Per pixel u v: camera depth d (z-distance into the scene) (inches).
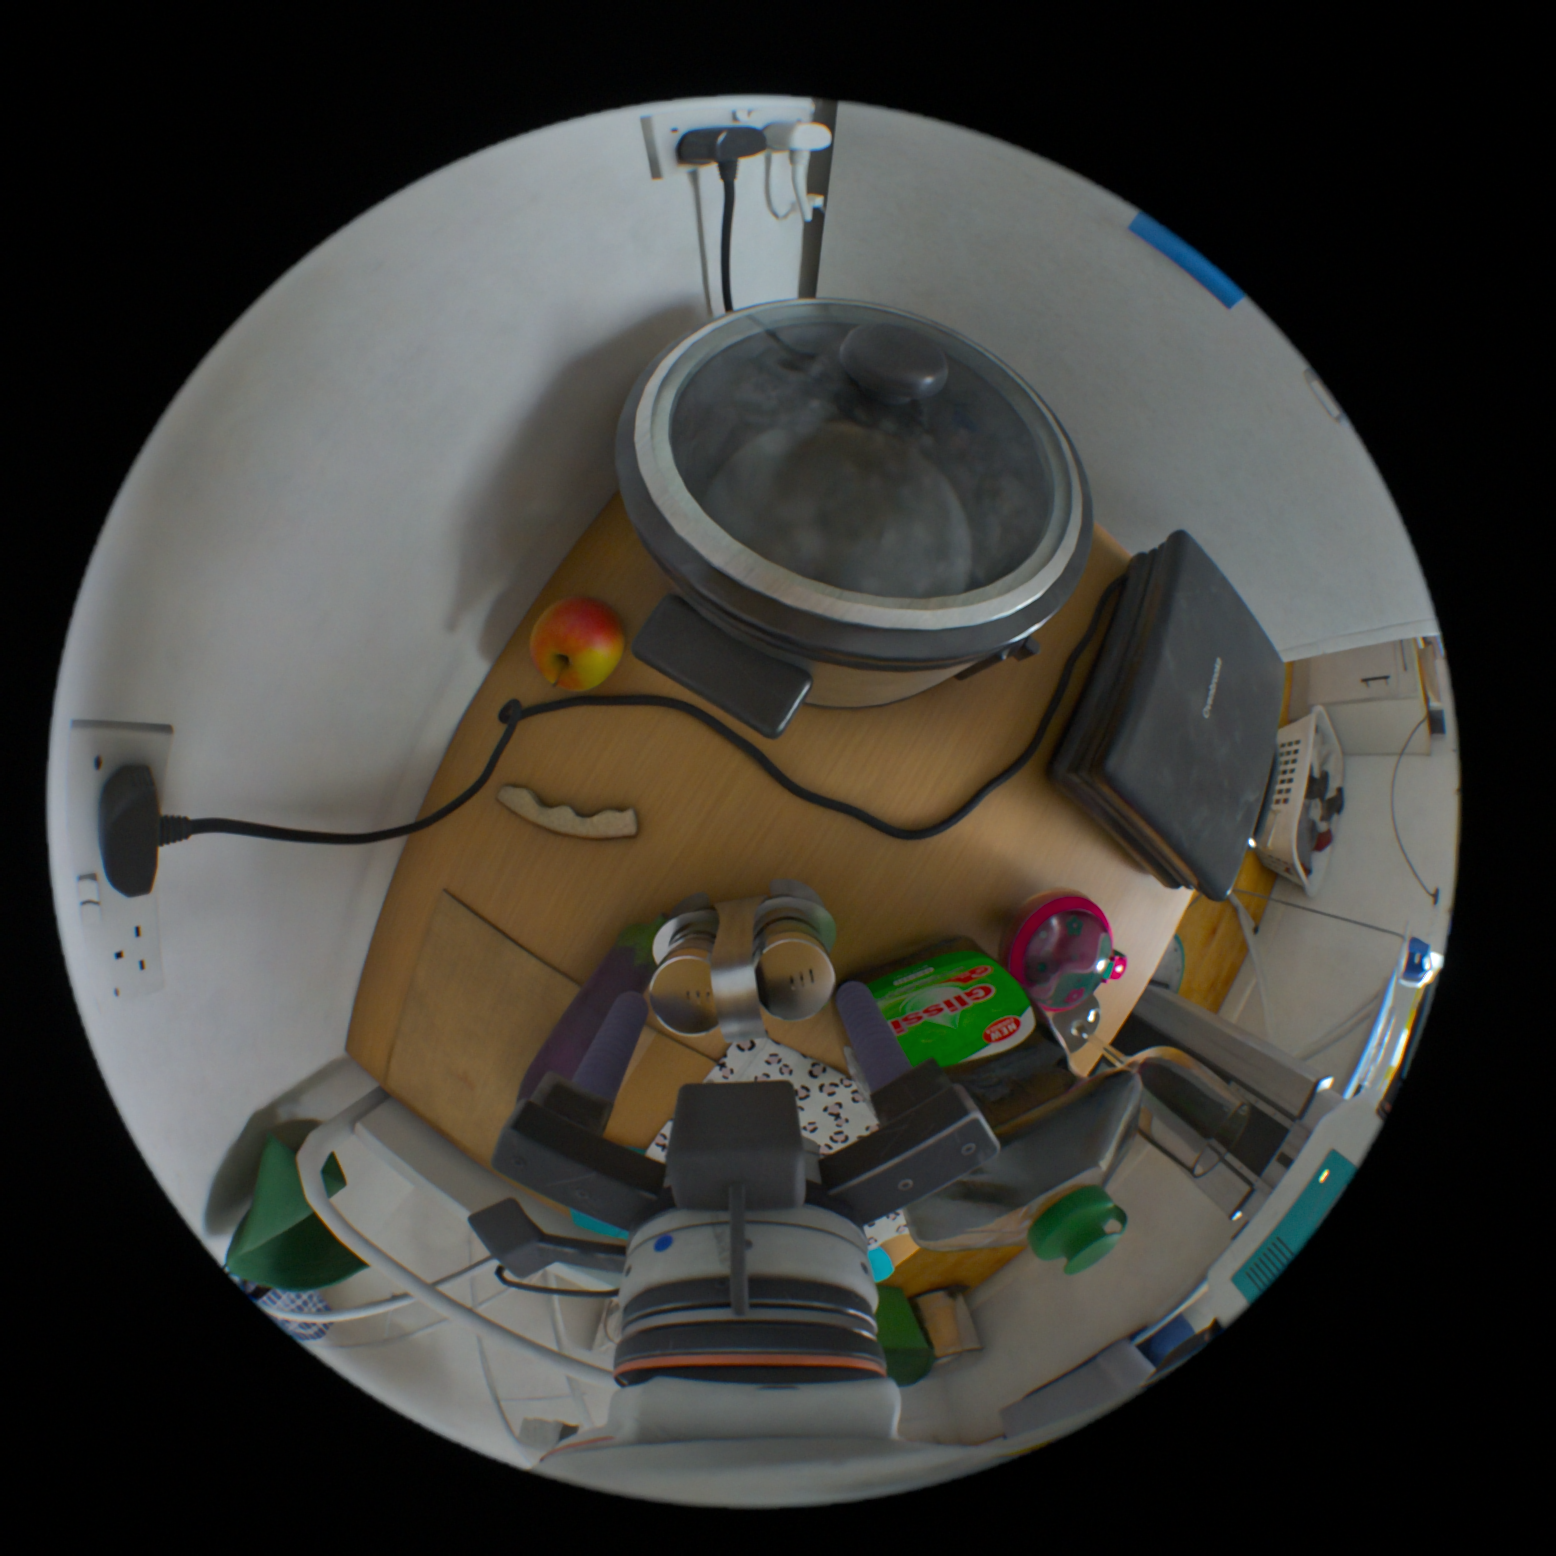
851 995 8.91
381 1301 8.21
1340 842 31.10
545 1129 4.67
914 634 7.36
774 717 8.97
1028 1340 27.56
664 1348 2.20
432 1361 12.04
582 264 5.19
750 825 13.84
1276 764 10.87
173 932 4.53
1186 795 10.00
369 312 2.60
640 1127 14.04
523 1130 4.46
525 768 13.84
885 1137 4.88
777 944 9.63
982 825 13.80
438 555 8.87
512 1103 14.06
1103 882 13.82
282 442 3.25
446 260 2.76
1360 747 27.99
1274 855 38.04
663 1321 2.59
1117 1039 32.25
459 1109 14.11
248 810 6.64
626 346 8.69
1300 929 34.84
